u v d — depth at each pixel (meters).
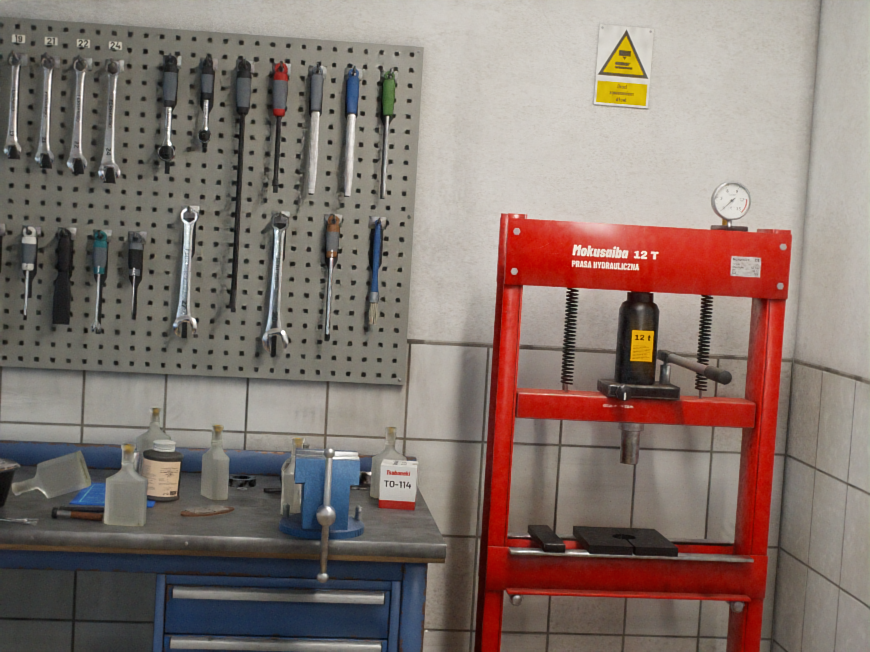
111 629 3.502
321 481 2.731
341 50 3.440
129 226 3.416
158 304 3.437
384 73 3.453
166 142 3.369
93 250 3.375
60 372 3.444
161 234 3.426
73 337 3.421
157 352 3.445
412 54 3.481
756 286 3.216
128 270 3.424
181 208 3.424
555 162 3.538
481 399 3.559
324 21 3.452
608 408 3.220
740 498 3.348
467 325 3.544
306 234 3.463
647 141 3.558
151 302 3.457
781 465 3.655
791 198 3.608
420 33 3.479
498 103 3.512
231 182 3.435
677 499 3.632
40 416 3.446
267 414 3.505
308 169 3.406
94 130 3.391
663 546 3.213
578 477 3.600
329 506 2.705
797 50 3.582
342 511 2.732
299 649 2.842
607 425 3.598
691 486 3.633
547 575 3.214
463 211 3.522
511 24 3.501
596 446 3.601
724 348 3.618
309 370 3.487
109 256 3.416
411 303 3.525
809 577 3.455
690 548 3.371
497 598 3.214
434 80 3.491
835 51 3.467
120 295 3.426
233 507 3.077
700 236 3.194
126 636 3.507
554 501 3.597
